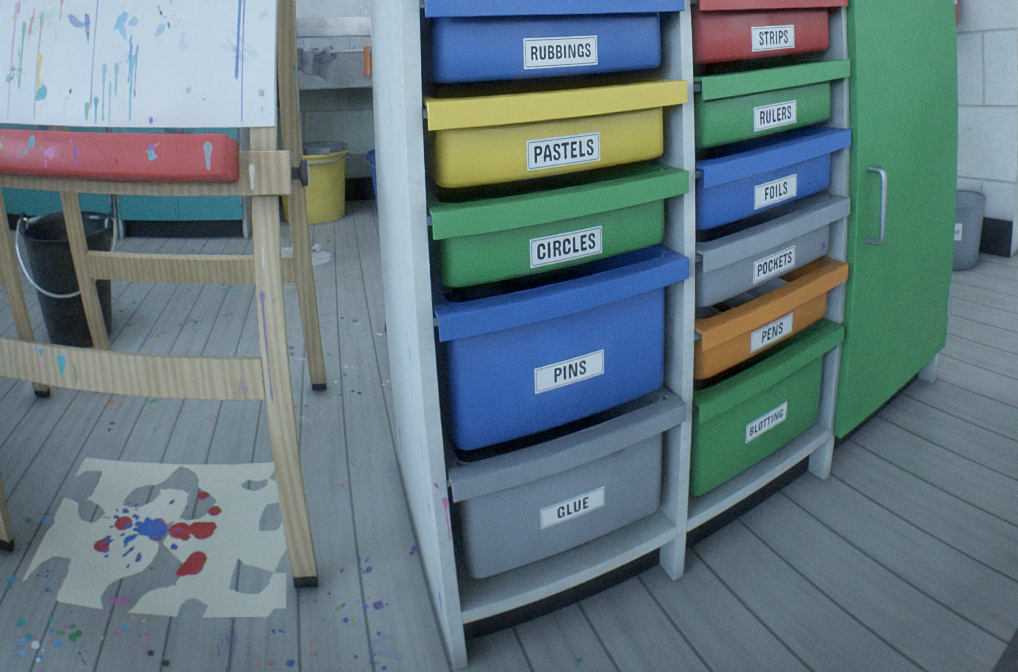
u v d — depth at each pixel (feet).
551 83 3.234
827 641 1.470
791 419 2.363
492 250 1.827
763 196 2.323
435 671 1.571
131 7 2.265
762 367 2.245
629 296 1.937
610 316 1.988
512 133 1.883
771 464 2.304
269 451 2.845
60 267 3.271
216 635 1.481
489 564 1.718
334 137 9.263
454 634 1.603
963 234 4.365
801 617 1.632
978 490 1.891
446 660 1.630
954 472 2.095
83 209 5.849
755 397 2.266
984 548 1.541
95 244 3.602
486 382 1.781
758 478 2.229
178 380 1.955
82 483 2.008
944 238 2.880
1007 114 4.441
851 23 2.555
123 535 1.799
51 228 3.750
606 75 2.730
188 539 1.957
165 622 1.434
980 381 2.729
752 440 2.252
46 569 1.347
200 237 6.716
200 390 1.983
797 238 2.407
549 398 1.868
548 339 1.884
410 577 2.069
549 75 1.959
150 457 2.460
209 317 4.503
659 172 2.086
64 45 2.084
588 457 1.830
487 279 1.813
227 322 4.474
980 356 2.988
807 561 1.925
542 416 1.852
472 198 2.920
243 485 2.486
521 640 1.749
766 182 2.336
